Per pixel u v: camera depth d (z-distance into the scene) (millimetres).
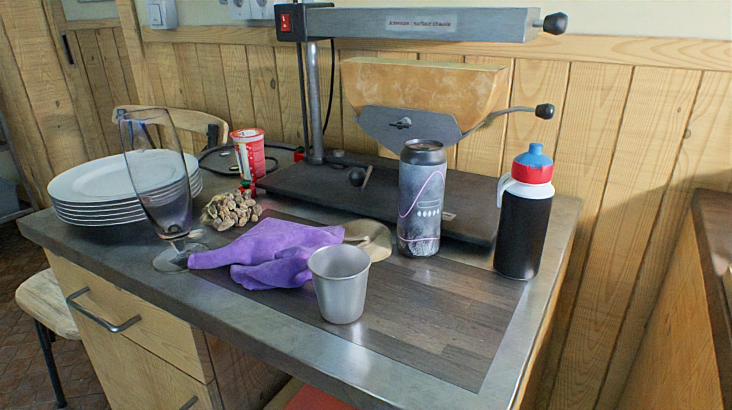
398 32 702
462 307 543
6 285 1959
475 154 911
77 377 1468
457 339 492
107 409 1351
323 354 476
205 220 749
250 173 886
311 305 552
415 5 853
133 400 927
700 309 519
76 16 2089
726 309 438
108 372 940
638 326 876
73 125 2067
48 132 1979
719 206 653
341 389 452
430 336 498
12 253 2216
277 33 822
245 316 536
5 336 1652
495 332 501
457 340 491
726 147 682
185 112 1291
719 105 665
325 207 810
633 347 899
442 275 606
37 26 1844
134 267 638
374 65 765
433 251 639
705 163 705
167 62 1298
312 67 861
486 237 653
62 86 1986
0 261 2146
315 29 779
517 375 445
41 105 1929
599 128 768
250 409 803
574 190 835
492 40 633
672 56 668
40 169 2115
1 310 1797
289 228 727
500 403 414
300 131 1135
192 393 734
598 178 803
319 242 620
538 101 804
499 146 877
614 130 757
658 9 660
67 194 726
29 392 1409
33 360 1541
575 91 765
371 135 815
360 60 794
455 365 458
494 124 864
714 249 543
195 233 726
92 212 720
